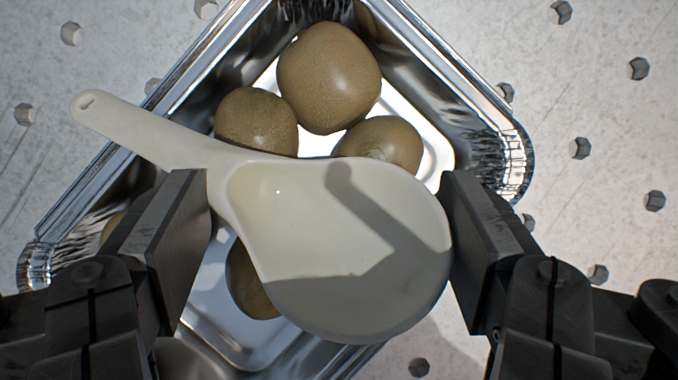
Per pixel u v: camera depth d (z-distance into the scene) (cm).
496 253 8.0
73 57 22.5
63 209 19.2
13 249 23.8
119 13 22.3
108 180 19.2
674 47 22.4
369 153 18.3
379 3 18.3
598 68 22.6
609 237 23.7
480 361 24.5
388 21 18.4
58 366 5.1
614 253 23.8
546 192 23.4
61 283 7.0
